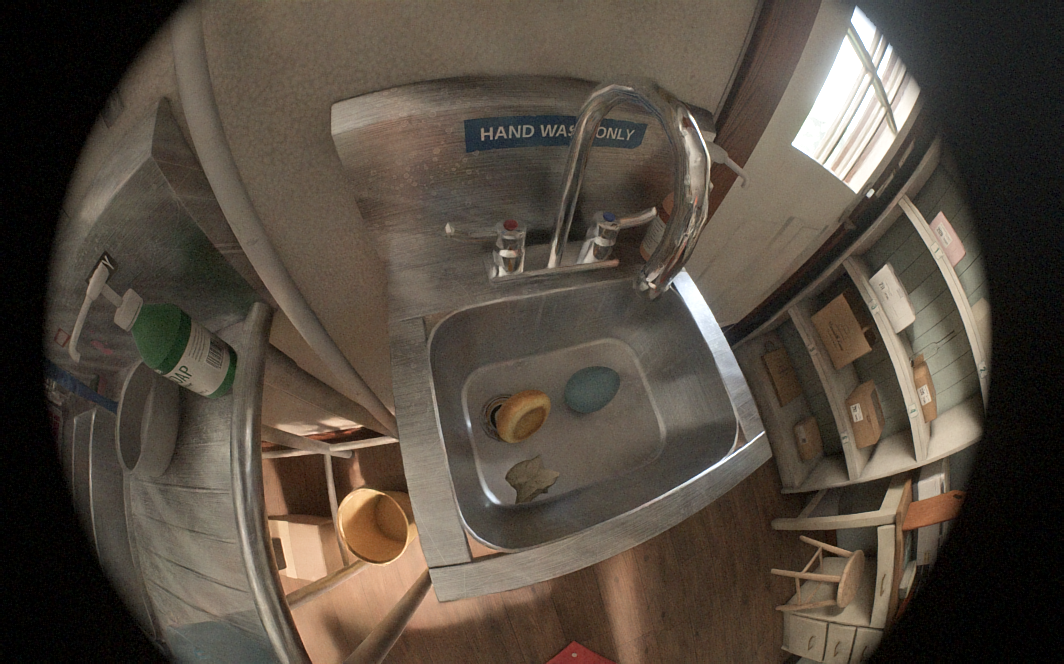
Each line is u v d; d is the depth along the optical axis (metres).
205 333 0.163
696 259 0.499
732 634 0.564
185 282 0.151
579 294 0.310
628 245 0.337
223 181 0.092
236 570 0.113
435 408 0.230
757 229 0.447
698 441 0.286
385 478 0.923
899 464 0.283
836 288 0.776
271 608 0.097
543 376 0.393
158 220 0.088
